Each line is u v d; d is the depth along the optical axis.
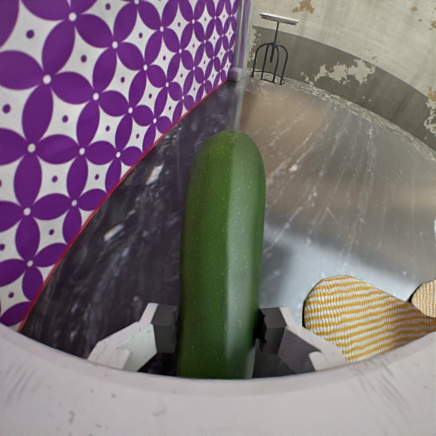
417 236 0.149
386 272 0.129
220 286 0.083
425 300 0.111
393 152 0.222
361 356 0.093
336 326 0.103
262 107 0.241
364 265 0.133
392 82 1.641
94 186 0.135
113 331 0.103
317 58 1.919
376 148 0.220
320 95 2.091
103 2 0.066
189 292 0.086
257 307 0.090
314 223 0.151
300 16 1.597
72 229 0.126
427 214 0.166
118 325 0.105
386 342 0.098
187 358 0.073
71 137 0.099
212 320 0.077
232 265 0.087
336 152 0.203
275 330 0.076
